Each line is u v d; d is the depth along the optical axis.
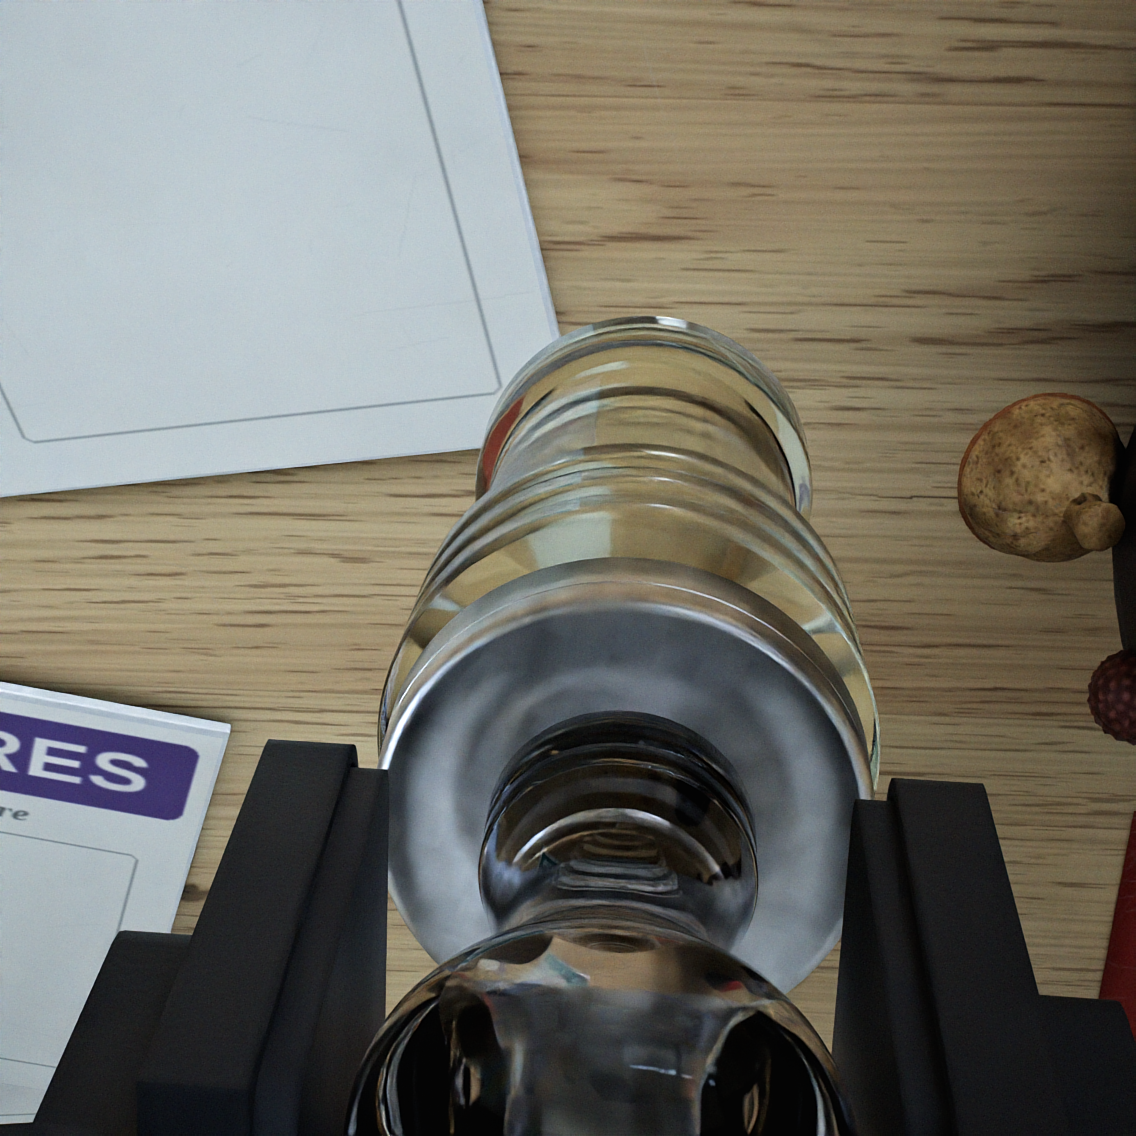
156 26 0.353
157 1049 0.113
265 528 0.437
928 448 0.411
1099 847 0.492
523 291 0.386
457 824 0.164
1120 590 0.352
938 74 0.353
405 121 0.363
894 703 0.462
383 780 0.143
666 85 0.358
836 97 0.358
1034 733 0.466
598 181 0.372
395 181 0.371
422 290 0.388
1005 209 0.371
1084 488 0.347
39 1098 0.594
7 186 0.377
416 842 0.164
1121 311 0.385
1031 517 0.350
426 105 0.360
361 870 0.134
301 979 0.121
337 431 0.413
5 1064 0.578
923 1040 0.117
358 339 0.397
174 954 0.137
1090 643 0.445
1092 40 0.347
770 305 0.389
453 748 0.162
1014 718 0.463
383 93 0.359
